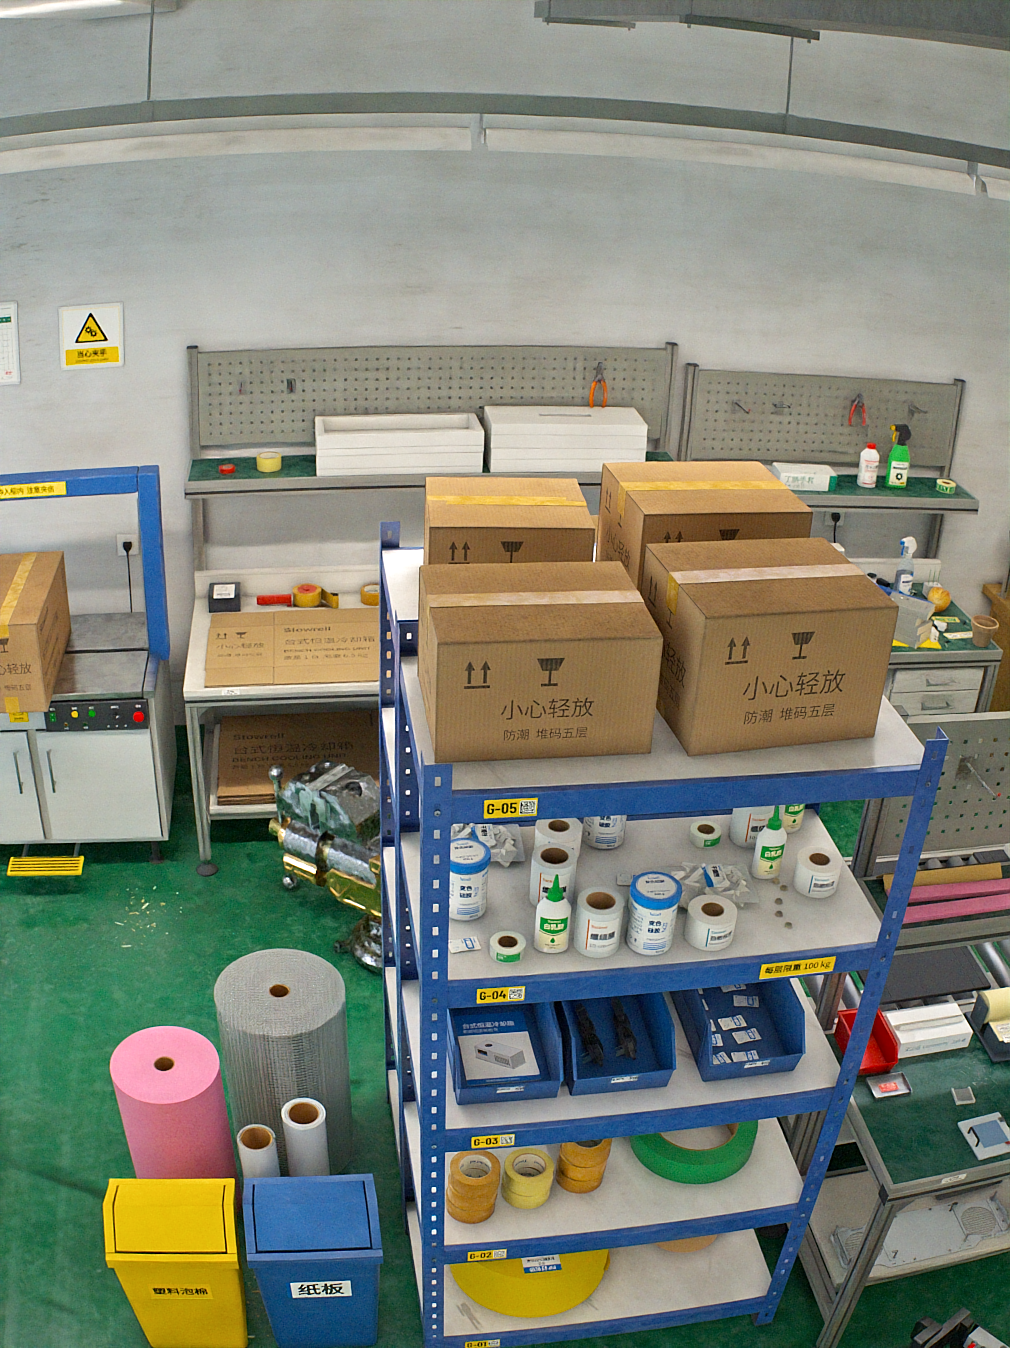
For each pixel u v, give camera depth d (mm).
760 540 2403
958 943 2666
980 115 4511
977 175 2970
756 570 2276
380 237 4454
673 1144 2896
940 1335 2575
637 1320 2945
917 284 4841
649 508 2567
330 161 4283
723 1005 2843
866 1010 2552
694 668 2170
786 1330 3036
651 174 4486
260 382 4643
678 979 2364
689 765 2202
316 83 4129
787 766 2213
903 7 1437
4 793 4394
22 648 4007
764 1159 2943
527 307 4672
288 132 2670
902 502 4956
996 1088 2822
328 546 5004
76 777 4413
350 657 4545
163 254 4340
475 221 4480
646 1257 3129
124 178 4172
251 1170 3008
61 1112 3565
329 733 5085
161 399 4605
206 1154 3096
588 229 4558
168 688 4869
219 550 4934
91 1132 3512
